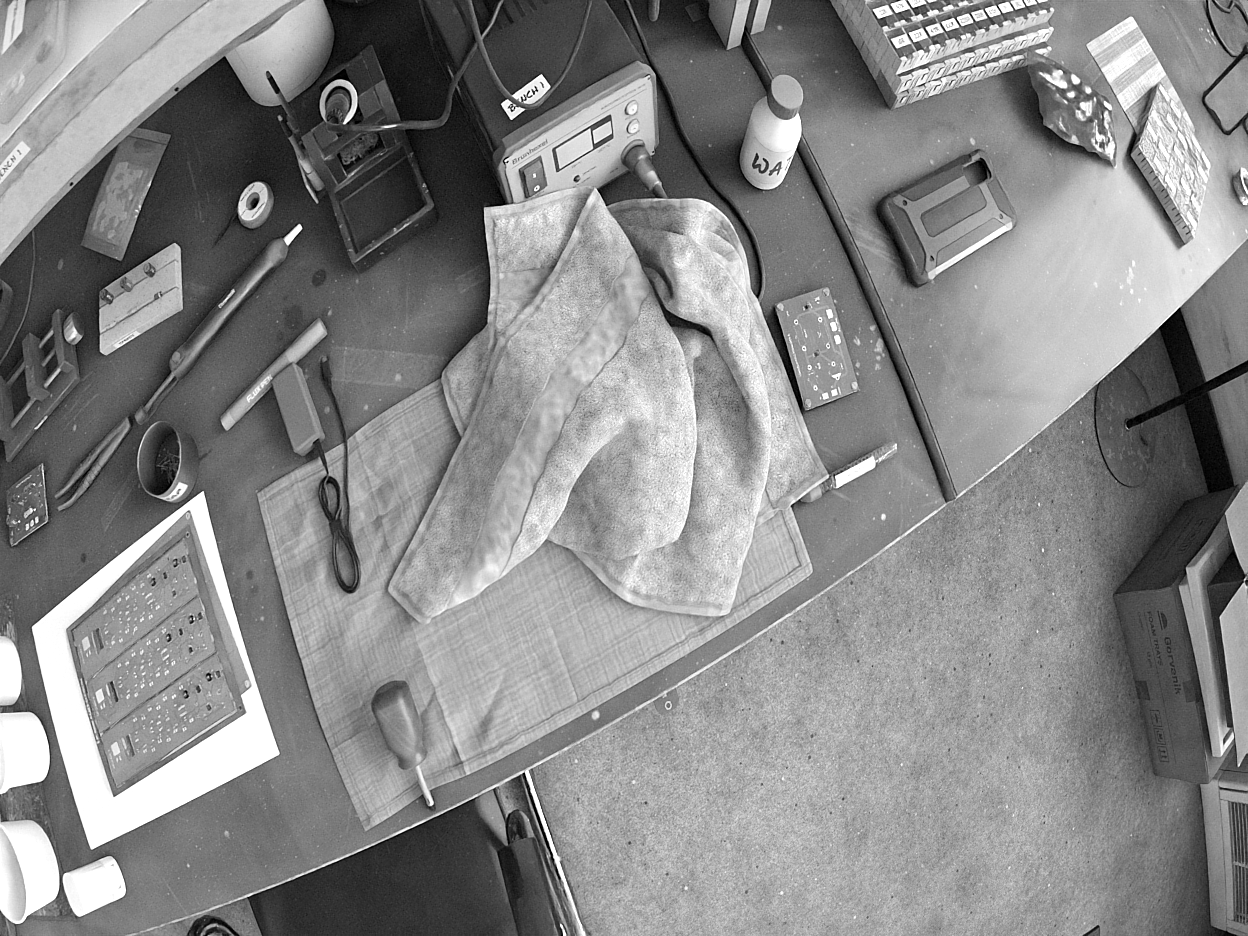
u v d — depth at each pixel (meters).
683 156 0.633
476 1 0.552
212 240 0.625
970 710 1.330
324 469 0.590
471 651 0.568
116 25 0.289
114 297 0.604
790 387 0.598
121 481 0.590
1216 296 1.203
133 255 0.625
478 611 0.573
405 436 0.595
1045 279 0.610
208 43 0.348
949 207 0.607
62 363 0.576
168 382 0.593
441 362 0.605
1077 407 1.426
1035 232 0.618
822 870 1.287
